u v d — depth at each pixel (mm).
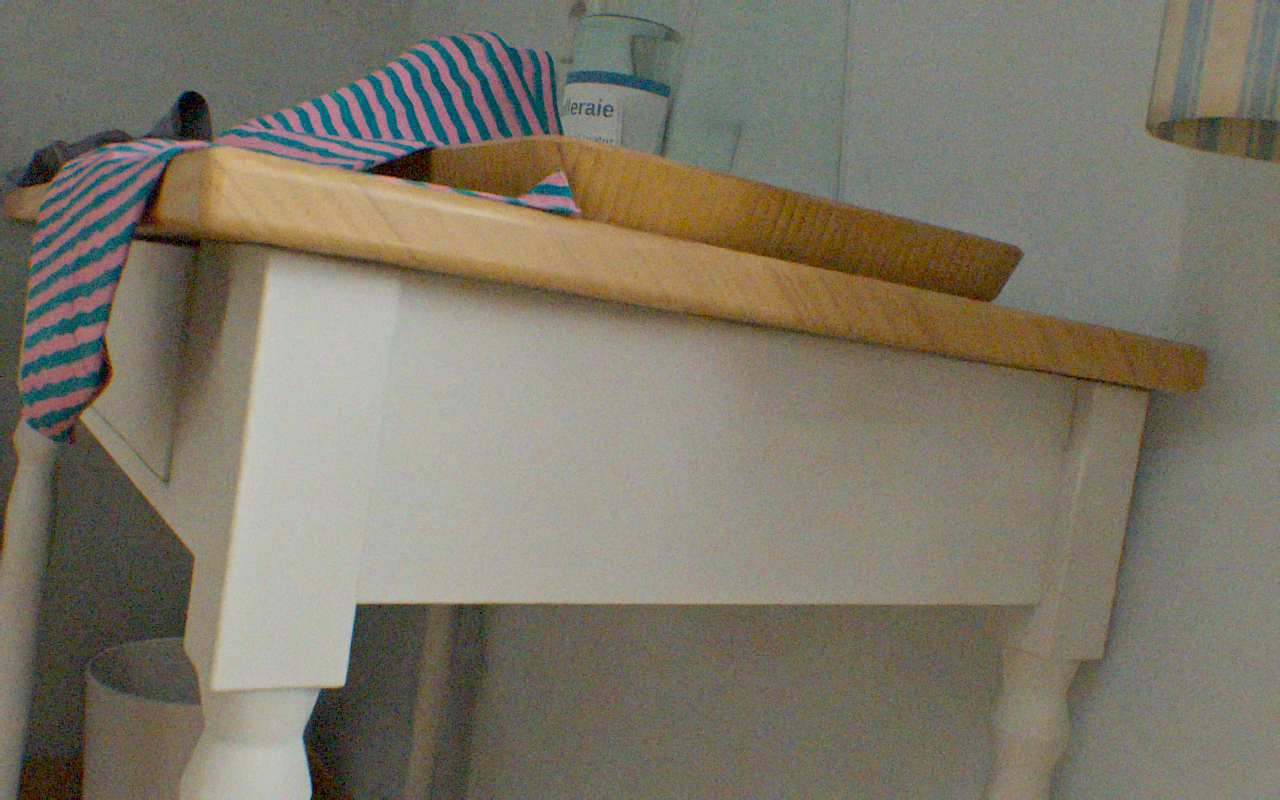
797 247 471
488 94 591
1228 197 583
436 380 392
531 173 423
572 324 416
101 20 1413
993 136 714
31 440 967
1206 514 576
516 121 595
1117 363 530
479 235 361
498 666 1196
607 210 424
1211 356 582
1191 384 562
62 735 1495
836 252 481
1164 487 596
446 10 1493
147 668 1410
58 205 467
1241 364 569
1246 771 548
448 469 398
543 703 1111
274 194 327
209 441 413
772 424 469
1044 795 586
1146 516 603
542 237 372
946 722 700
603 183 419
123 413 556
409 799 1202
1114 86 645
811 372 476
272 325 351
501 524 411
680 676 930
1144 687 595
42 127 1395
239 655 359
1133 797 594
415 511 394
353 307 364
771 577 479
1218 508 571
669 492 447
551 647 1108
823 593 495
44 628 1468
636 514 441
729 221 450
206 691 371
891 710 738
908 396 506
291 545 363
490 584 412
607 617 1030
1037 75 690
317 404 362
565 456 421
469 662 1253
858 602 506
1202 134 475
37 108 1390
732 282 413
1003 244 526
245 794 369
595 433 427
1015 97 702
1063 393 559
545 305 409
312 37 1544
